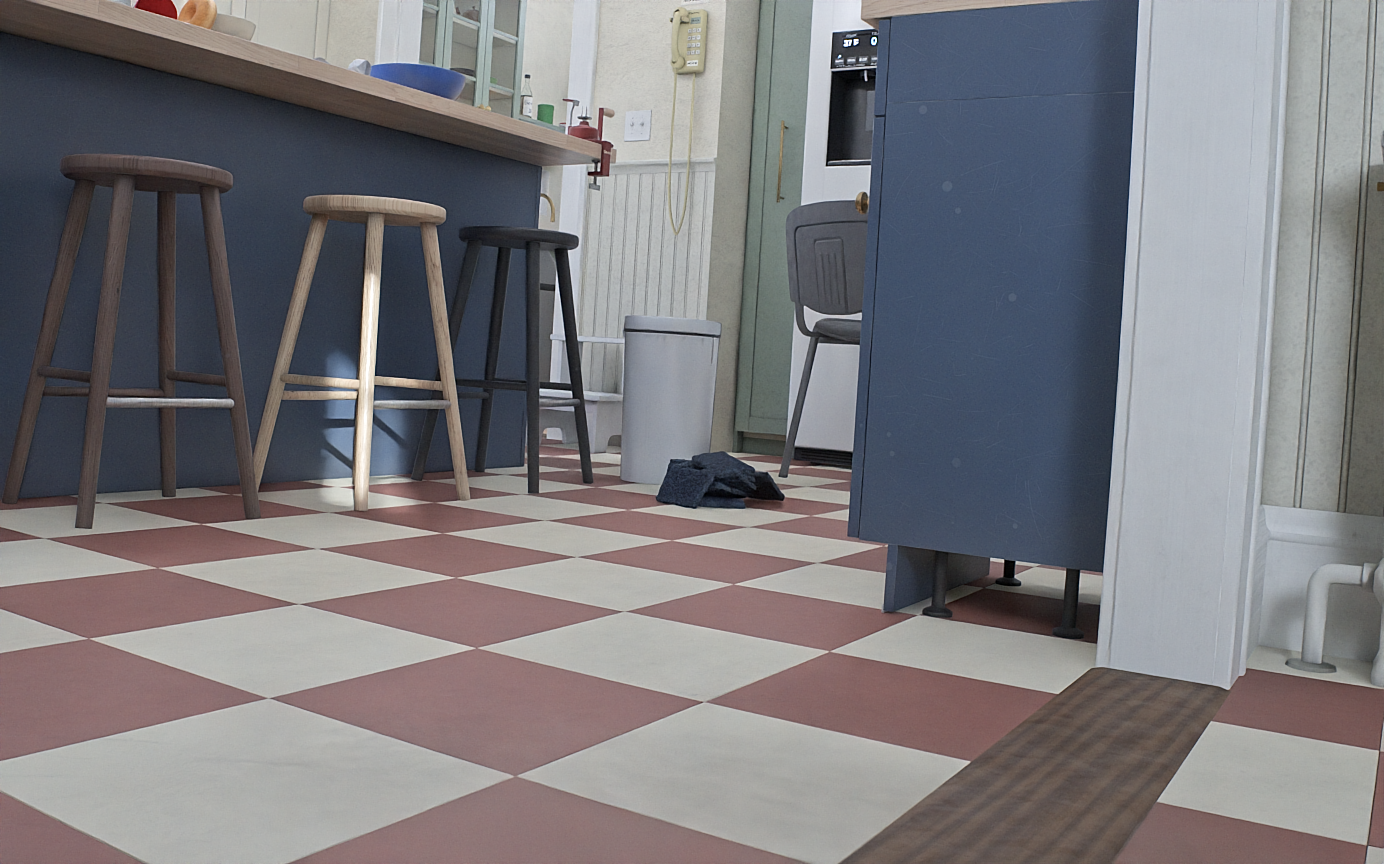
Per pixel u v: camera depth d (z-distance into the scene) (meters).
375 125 3.035
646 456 3.343
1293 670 1.532
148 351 2.533
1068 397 1.640
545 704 1.213
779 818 0.943
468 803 0.933
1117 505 1.490
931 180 1.747
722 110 4.471
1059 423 1.646
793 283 3.717
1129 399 1.484
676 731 1.153
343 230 2.972
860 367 1.804
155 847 0.804
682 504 2.890
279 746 1.029
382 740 1.067
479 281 3.406
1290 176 1.673
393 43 5.309
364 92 2.650
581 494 3.018
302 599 1.615
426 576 1.837
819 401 4.250
